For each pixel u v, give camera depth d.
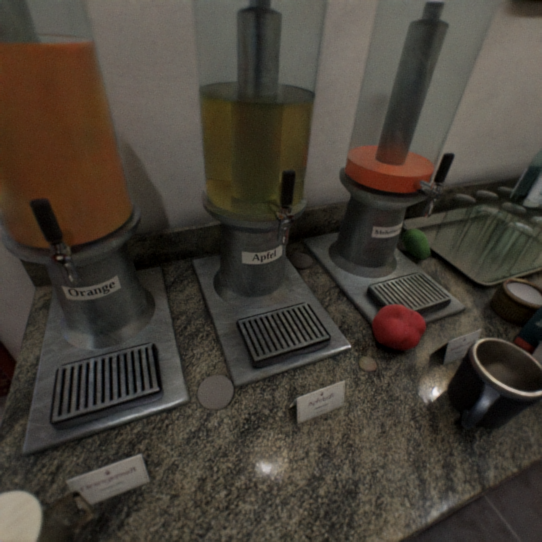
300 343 0.558
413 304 0.648
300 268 0.745
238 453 0.426
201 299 0.654
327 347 0.557
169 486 0.392
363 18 0.621
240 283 0.608
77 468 0.403
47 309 0.612
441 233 0.901
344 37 0.629
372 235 0.669
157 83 0.558
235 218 0.495
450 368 0.547
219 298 0.641
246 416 0.467
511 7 0.726
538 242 0.887
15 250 0.407
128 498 0.380
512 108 0.918
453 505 0.390
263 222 0.493
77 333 0.535
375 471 0.416
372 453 0.433
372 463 0.423
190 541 0.352
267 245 0.564
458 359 0.563
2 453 0.413
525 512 1.139
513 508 1.147
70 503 0.374
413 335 0.523
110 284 0.496
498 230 0.931
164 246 0.715
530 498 1.174
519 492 1.187
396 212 0.641
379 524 0.372
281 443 0.439
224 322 0.592
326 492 0.395
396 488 0.401
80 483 0.358
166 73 0.554
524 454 0.441
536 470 1.250
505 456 0.438
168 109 0.590
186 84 0.576
